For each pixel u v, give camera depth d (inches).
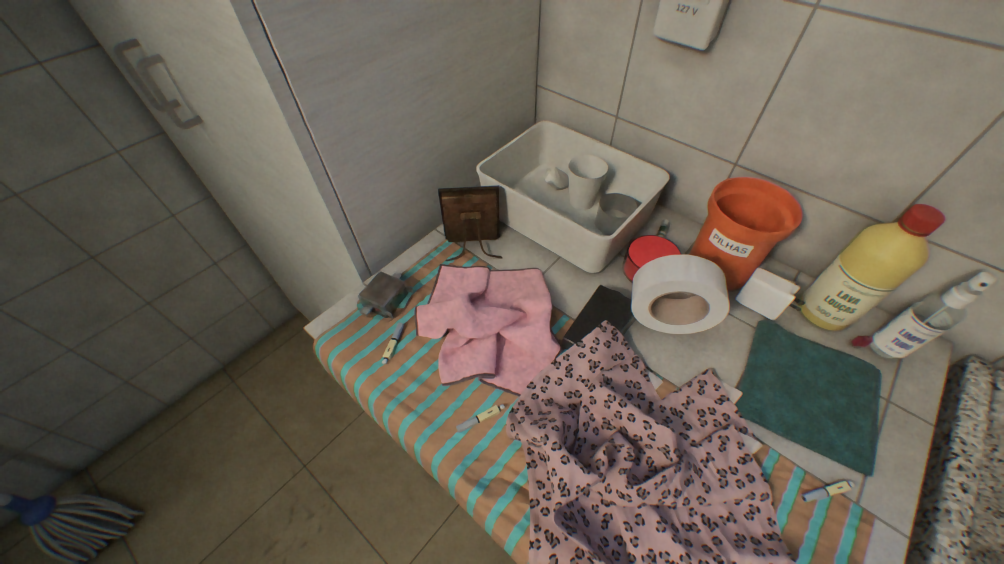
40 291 39.02
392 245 26.14
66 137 35.05
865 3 16.37
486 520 17.50
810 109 19.70
